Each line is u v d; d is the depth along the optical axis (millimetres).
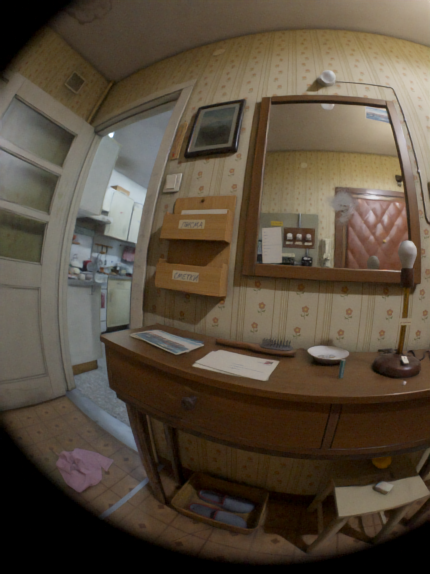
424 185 588
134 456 578
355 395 296
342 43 762
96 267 1409
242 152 740
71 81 766
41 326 753
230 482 506
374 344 553
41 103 543
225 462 561
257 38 888
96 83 1013
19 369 490
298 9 684
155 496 360
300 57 786
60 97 746
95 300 1466
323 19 735
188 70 938
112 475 375
